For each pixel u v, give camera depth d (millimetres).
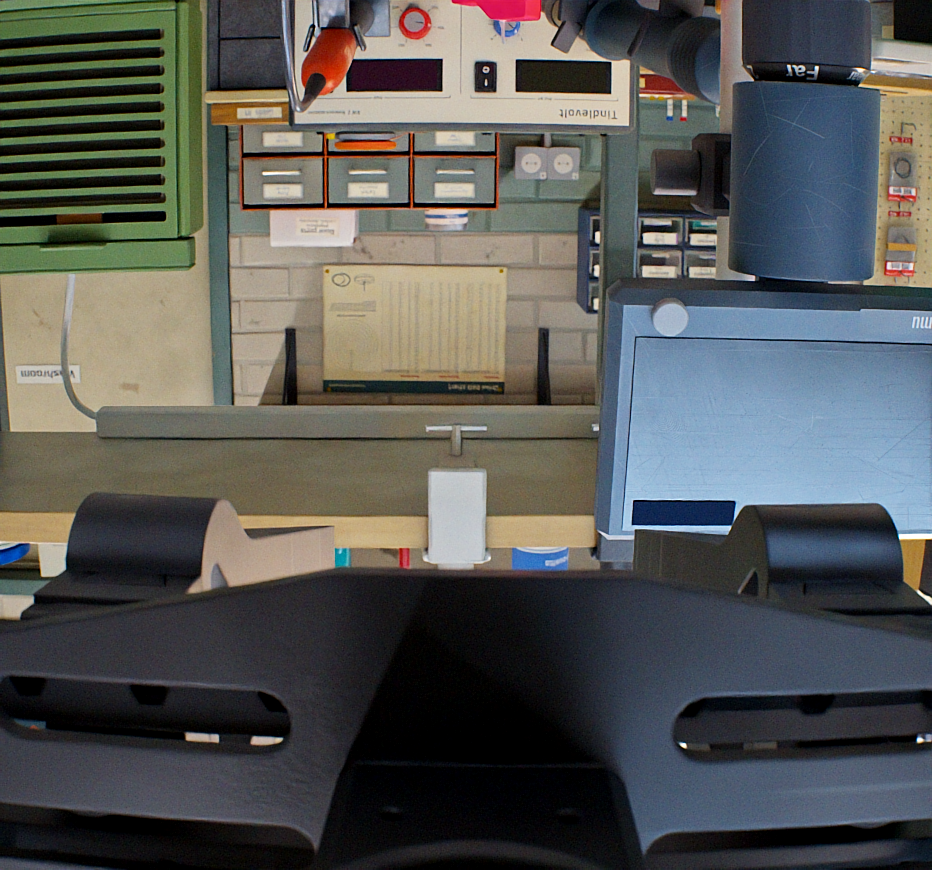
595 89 776
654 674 110
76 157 733
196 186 775
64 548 1002
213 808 114
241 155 2327
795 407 360
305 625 110
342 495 877
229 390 2709
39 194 737
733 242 360
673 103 2586
